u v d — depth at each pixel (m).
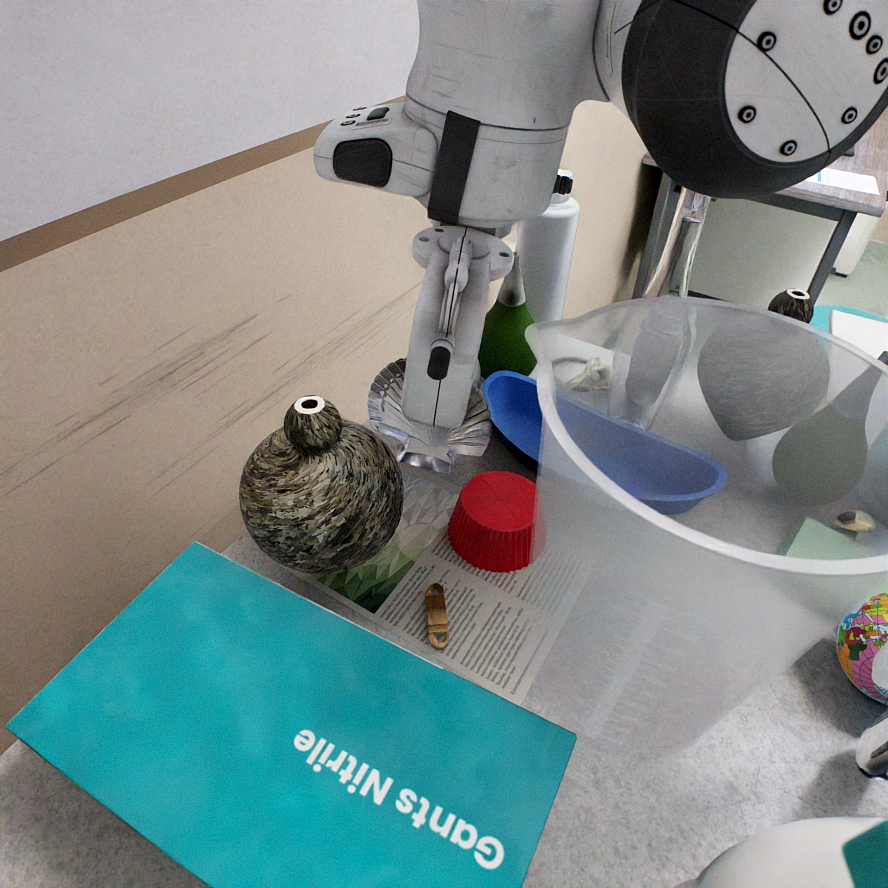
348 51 0.558
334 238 0.646
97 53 0.372
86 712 0.259
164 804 0.233
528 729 0.260
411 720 0.262
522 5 0.243
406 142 0.293
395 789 0.241
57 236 0.396
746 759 0.310
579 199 1.285
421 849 0.225
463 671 0.343
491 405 0.494
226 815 0.232
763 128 0.203
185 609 0.299
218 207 0.501
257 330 0.599
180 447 0.568
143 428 0.521
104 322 0.451
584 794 0.297
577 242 1.385
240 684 0.271
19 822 0.278
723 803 0.294
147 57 0.401
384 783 0.242
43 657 0.516
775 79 0.191
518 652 0.353
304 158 0.564
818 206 1.450
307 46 0.515
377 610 0.371
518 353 0.498
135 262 0.455
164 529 0.590
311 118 0.552
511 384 0.501
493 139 0.280
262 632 0.291
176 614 0.297
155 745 0.250
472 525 0.383
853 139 0.216
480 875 0.219
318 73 0.538
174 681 0.271
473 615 0.371
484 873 0.220
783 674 0.345
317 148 0.304
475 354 0.303
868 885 0.097
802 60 0.187
